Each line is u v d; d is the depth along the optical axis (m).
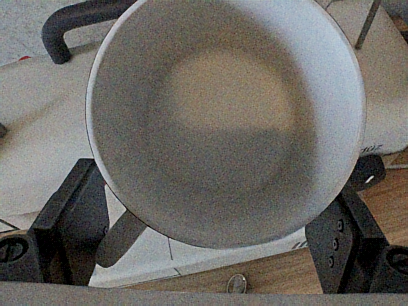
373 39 0.237
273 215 0.109
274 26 0.119
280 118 0.163
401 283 0.073
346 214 0.094
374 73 0.224
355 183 0.255
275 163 0.163
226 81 0.164
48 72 0.223
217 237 0.099
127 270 0.355
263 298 0.053
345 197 0.099
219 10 0.118
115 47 0.100
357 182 0.254
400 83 0.219
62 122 0.205
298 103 0.152
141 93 0.145
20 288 0.054
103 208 0.124
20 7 0.453
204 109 0.165
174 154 0.166
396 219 0.445
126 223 0.106
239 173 0.165
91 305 0.051
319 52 0.108
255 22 0.123
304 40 0.112
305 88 0.137
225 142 0.165
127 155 0.120
